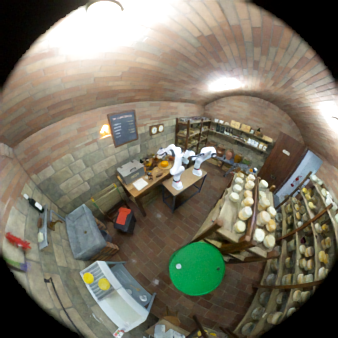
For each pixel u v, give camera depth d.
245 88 1.290
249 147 2.606
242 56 0.376
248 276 0.767
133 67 0.557
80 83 0.402
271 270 0.576
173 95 1.546
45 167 0.590
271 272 0.547
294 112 0.822
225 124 2.671
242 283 0.697
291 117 1.110
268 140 1.900
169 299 0.669
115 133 1.273
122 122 1.271
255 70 0.523
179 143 2.635
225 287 0.731
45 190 0.632
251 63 0.427
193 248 0.795
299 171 1.359
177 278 0.552
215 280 0.497
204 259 0.691
